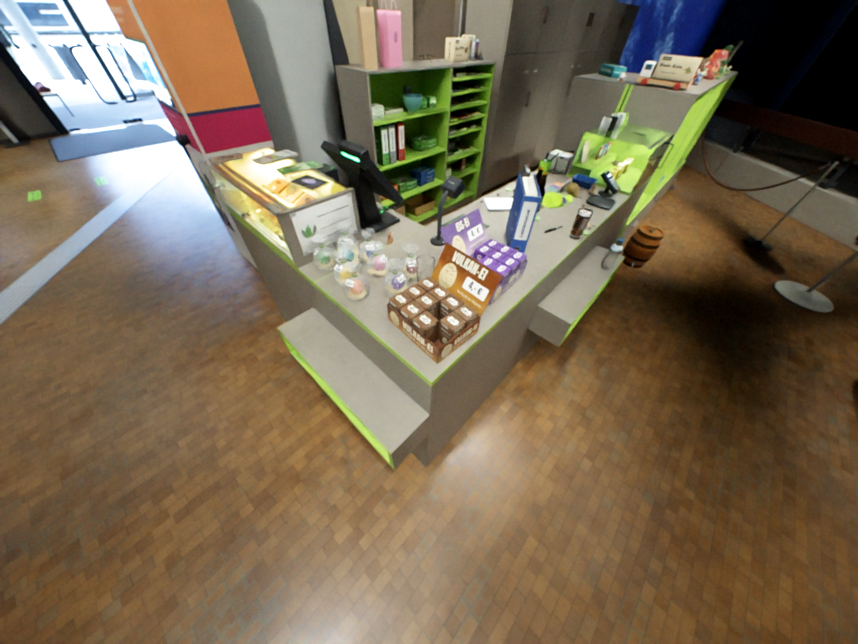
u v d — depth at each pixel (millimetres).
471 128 3323
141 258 2862
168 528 1394
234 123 2021
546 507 1518
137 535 1370
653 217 3894
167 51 1631
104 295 2484
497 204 1801
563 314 1521
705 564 1373
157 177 4206
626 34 4841
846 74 5346
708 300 2735
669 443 1775
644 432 1819
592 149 2325
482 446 1725
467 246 1273
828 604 1283
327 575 1302
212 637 1155
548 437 1776
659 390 2034
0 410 1756
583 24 3763
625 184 2114
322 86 2500
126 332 2215
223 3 1692
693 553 1402
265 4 2003
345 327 1278
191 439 1688
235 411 1816
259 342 2197
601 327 2438
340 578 1296
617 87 2219
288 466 1609
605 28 4230
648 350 2283
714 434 1824
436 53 3165
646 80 2096
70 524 1386
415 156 2886
